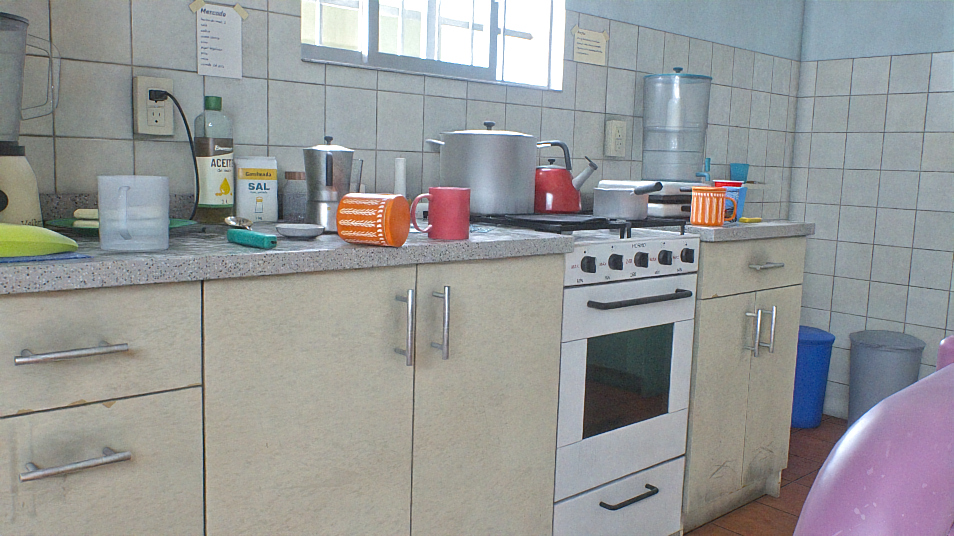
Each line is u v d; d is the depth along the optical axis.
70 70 1.578
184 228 1.595
